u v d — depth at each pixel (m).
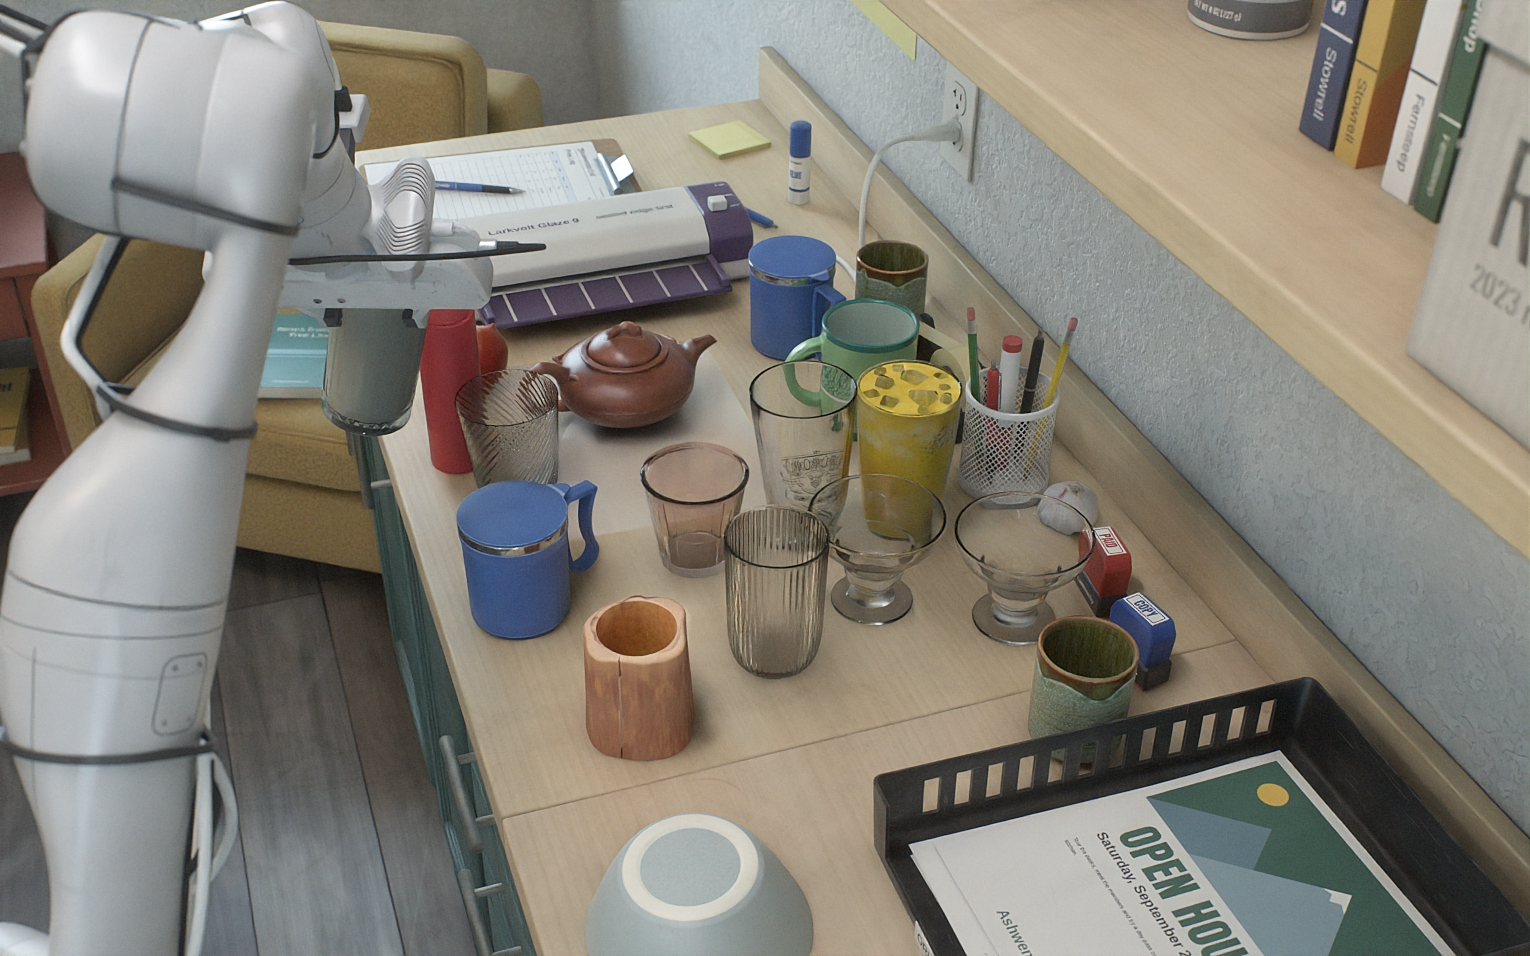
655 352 1.565
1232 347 1.323
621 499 1.512
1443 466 0.675
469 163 2.061
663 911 1.054
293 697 2.604
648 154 2.094
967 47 1.007
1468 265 0.663
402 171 1.153
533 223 1.771
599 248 1.755
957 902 1.134
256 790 2.446
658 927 1.052
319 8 2.927
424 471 1.544
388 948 2.220
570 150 2.093
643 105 2.881
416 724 2.325
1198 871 1.155
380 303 1.227
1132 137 0.885
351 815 2.408
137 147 0.671
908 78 1.812
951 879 1.150
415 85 2.543
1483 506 0.657
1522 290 0.638
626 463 1.557
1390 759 1.197
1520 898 1.093
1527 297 0.636
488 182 2.019
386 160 2.075
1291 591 1.303
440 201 1.977
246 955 2.209
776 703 1.299
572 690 1.310
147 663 0.712
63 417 2.569
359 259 1.109
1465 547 1.109
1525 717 1.086
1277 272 0.767
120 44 0.673
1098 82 0.944
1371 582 1.212
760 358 1.707
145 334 2.626
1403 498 1.160
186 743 0.743
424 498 1.511
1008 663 1.338
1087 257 1.515
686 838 1.103
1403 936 1.111
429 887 2.303
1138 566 1.439
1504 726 1.106
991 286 1.688
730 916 1.053
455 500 1.509
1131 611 1.296
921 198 1.840
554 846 1.181
